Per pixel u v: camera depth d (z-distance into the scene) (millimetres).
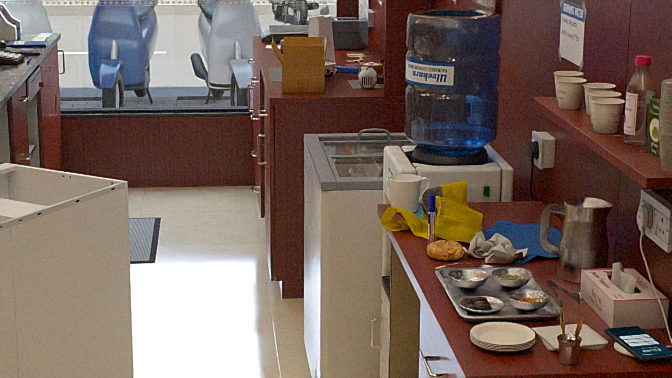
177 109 7267
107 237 4156
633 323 2557
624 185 2840
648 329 2558
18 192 4441
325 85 5529
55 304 3965
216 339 4966
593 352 2434
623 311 2548
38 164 6395
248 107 6918
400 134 4666
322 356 4109
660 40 2598
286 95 5278
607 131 2627
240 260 5968
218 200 7042
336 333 4083
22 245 3795
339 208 3981
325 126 5273
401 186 3373
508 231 3205
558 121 2824
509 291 2780
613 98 2664
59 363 4018
